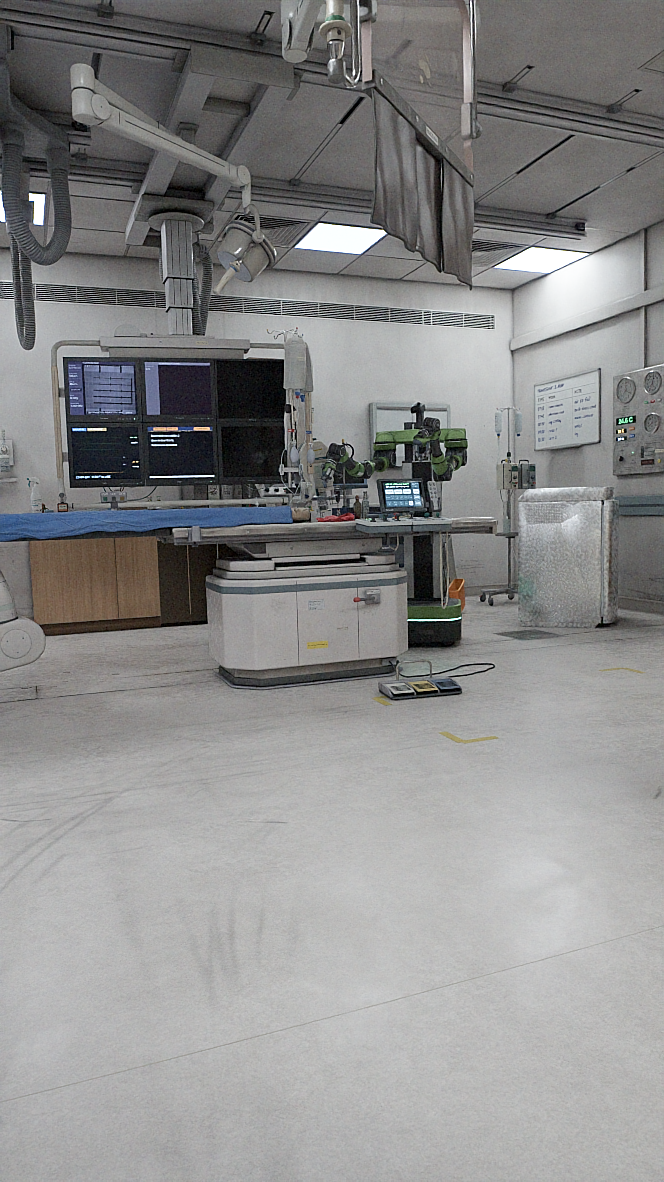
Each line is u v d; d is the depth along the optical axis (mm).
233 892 1806
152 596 6070
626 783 2437
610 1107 1118
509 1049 1250
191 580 4357
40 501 5919
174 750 2916
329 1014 1353
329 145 4436
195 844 2076
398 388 7208
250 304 6656
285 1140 1077
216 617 4017
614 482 6417
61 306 6127
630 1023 1302
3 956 1556
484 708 3402
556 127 4035
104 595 5941
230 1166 1035
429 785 2474
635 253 6028
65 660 4822
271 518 3878
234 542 3854
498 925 1629
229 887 1830
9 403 6053
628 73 3737
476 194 5194
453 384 7405
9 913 1729
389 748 2871
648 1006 1345
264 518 3866
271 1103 1148
